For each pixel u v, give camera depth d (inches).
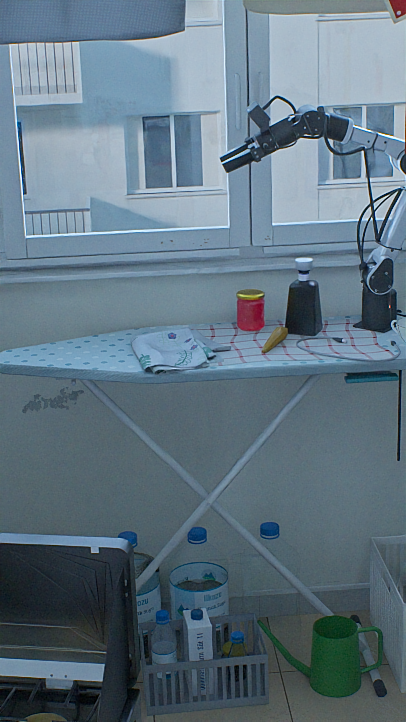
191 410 126.79
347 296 124.11
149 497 129.61
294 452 129.22
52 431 126.36
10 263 120.10
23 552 92.11
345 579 134.60
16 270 121.60
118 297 122.29
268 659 127.14
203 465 128.90
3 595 93.62
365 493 131.41
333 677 119.82
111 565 91.31
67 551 91.50
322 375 126.66
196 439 127.88
